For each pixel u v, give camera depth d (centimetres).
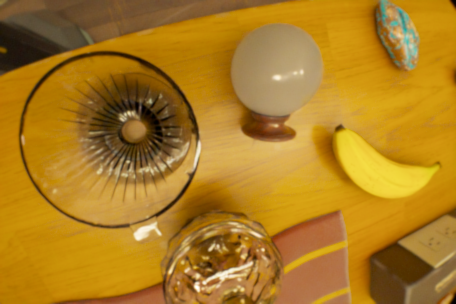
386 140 28.7
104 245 24.7
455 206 34.5
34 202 22.4
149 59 22.0
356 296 33.5
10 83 19.9
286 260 28.9
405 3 25.6
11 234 22.5
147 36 21.5
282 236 28.1
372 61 26.2
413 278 25.7
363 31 25.3
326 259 30.2
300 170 27.2
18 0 88.3
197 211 25.9
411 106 28.5
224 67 23.4
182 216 25.7
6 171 21.3
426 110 29.2
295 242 28.7
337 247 30.2
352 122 27.3
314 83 17.8
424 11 26.3
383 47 26.2
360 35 25.3
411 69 25.6
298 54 16.5
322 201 28.6
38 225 22.9
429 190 32.1
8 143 20.9
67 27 77.1
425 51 27.4
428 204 32.7
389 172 25.2
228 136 24.8
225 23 22.6
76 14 95.6
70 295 25.1
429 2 26.3
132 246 25.3
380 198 30.4
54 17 76.9
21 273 23.5
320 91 25.7
